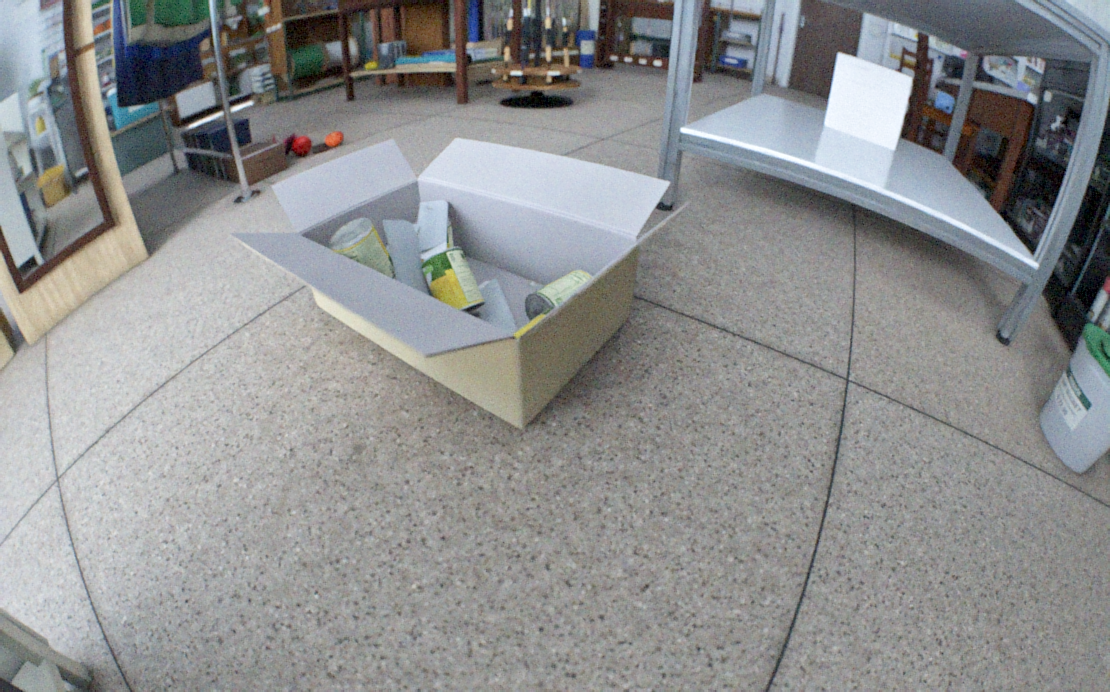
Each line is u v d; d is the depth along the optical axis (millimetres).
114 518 394
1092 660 191
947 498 483
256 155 1349
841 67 1189
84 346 665
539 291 696
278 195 670
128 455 480
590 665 363
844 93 1240
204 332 719
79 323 733
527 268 844
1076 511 406
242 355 674
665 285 867
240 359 666
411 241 725
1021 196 1318
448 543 460
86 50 500
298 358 675
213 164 1499
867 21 3751
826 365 703
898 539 447
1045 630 278
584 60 4013
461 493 511
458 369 591
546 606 411
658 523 488
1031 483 475
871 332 782
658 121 2059
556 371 600
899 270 1006
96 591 302
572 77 3364
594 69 4002
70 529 351
